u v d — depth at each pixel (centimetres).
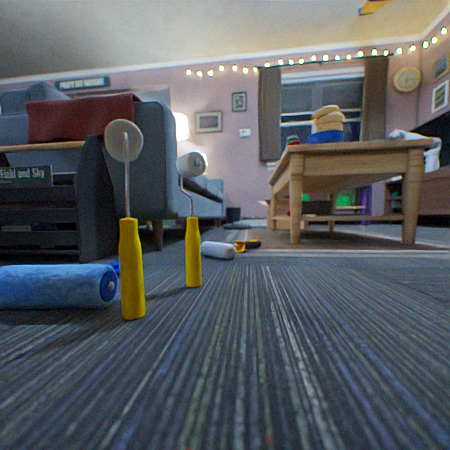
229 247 72.0
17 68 340.7
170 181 89.4
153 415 16.1
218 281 49.2
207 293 41.6
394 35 290.1
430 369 20.4
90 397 17.8
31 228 75.0
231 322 30.1
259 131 327.4
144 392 18.3
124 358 22.7
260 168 332.0
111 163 88.9
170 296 40.4
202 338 26.2
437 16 262.3
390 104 303.3
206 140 338.0
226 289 43.7
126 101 82.4
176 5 244.0
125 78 344.8
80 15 253.9
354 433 14.6
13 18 256.1
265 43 300.1
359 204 319.5
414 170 99.7
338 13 257.1
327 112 121.5
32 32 275.8
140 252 31.5
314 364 21.3
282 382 19.1
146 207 88.5
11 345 25.4
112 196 86.0
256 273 55.6
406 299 37.2
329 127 120.9
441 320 29.8
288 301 37.1
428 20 268.3
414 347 23.8
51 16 254.5
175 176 93.9
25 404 17.3
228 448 13.7
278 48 309.4
